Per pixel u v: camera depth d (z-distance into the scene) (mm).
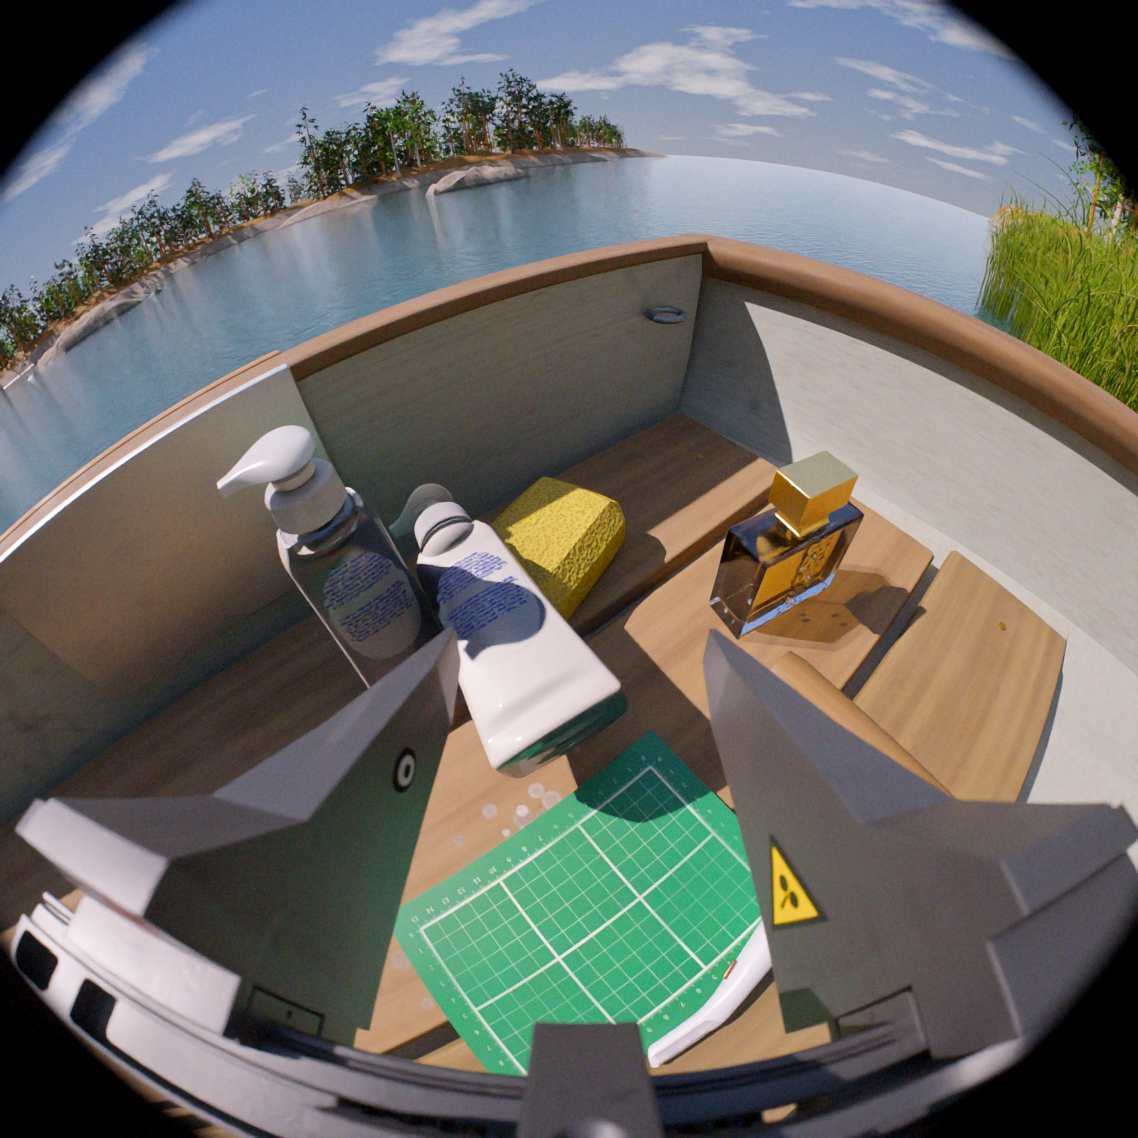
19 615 167
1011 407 253
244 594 289
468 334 298
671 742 243
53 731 220
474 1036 143
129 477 193
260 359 246
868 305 296
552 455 422
